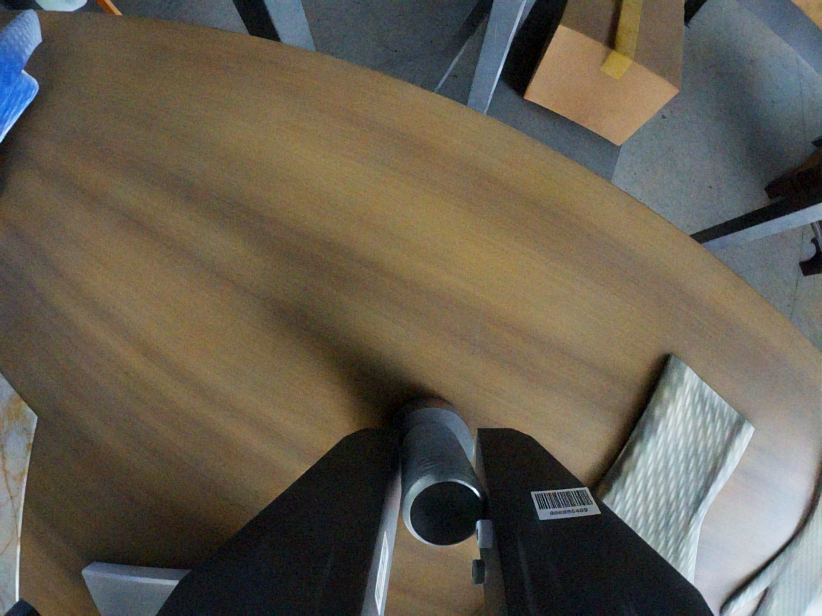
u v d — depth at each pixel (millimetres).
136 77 149
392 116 143
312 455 133
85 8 1090
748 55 1014
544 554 51
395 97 144
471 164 141
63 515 130
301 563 52
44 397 136
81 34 156
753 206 951
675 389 129
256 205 141
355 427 133
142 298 139
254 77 147
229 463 133
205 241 140
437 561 128
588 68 597
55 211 144
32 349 138
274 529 60
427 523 68
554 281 137
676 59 521
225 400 135
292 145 143
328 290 138
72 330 138
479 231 139
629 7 530
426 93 144
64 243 142
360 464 81
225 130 144
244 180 142
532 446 83
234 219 141
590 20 529
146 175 144
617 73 565
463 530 67
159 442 133
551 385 133
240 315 137
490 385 134
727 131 977
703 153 969
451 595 126
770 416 129
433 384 134
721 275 136
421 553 129
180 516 131
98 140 147
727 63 1007
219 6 1047
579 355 134
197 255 140
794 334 132
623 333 135
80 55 154
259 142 143
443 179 141
